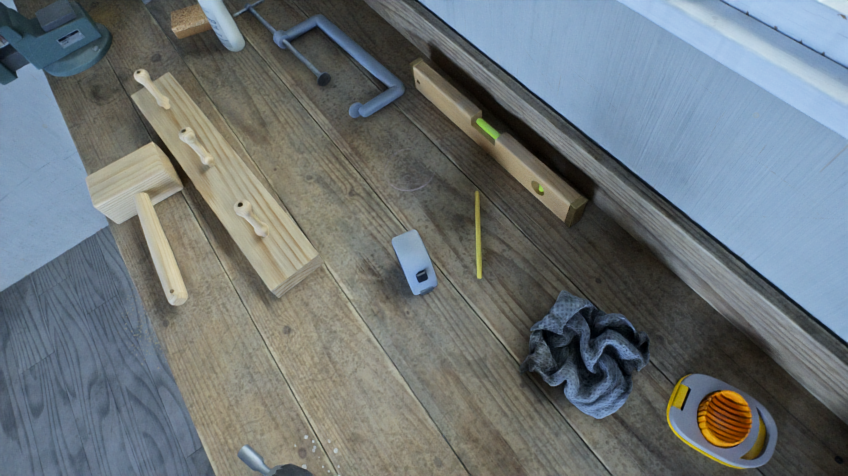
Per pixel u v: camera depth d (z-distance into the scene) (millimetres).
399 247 663
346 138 859
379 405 636
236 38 984
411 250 659
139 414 1600
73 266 1920
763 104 437
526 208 744
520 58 713
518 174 751
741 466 538
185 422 1567
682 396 579
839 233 449
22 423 1642
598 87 608
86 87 1025
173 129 885
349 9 1026
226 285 753
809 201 455
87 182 808
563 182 693
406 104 878
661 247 653
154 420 1584
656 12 433
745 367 597
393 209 776
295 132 883
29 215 1762
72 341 1763
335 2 1043
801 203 464
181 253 793
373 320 693
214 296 747
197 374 691
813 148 422
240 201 676
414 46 946
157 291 765
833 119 360
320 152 853
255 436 640
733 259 573
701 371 602
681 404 575
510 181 770
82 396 1658
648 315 643
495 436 600
